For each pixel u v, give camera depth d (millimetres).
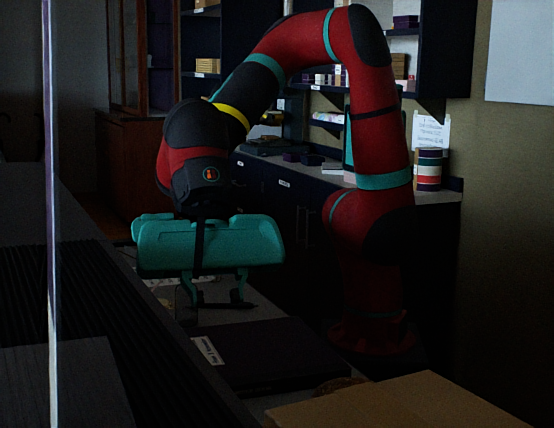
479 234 2208
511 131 2045
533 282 2009
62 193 1210
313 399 710
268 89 1221
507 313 2118
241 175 3195
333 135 2966
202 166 907
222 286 1394
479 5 2129
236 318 1221
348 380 898
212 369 527
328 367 976
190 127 957
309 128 3244
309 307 2641
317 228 2529
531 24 1812
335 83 2617
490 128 2125
